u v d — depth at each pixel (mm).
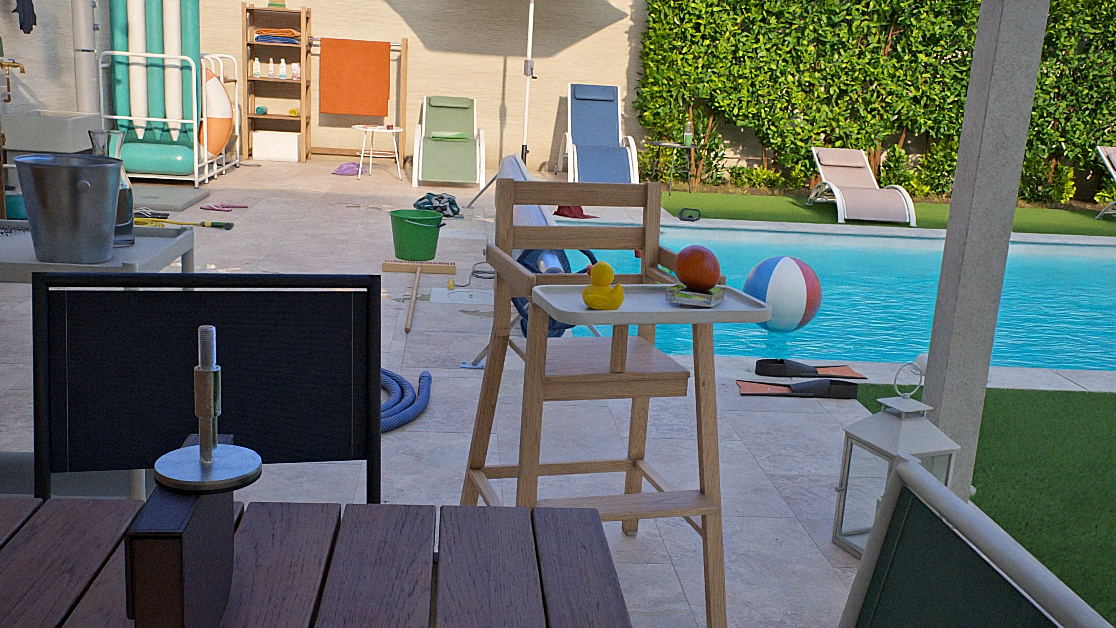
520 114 11342
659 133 11048
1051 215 10315
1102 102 11492
